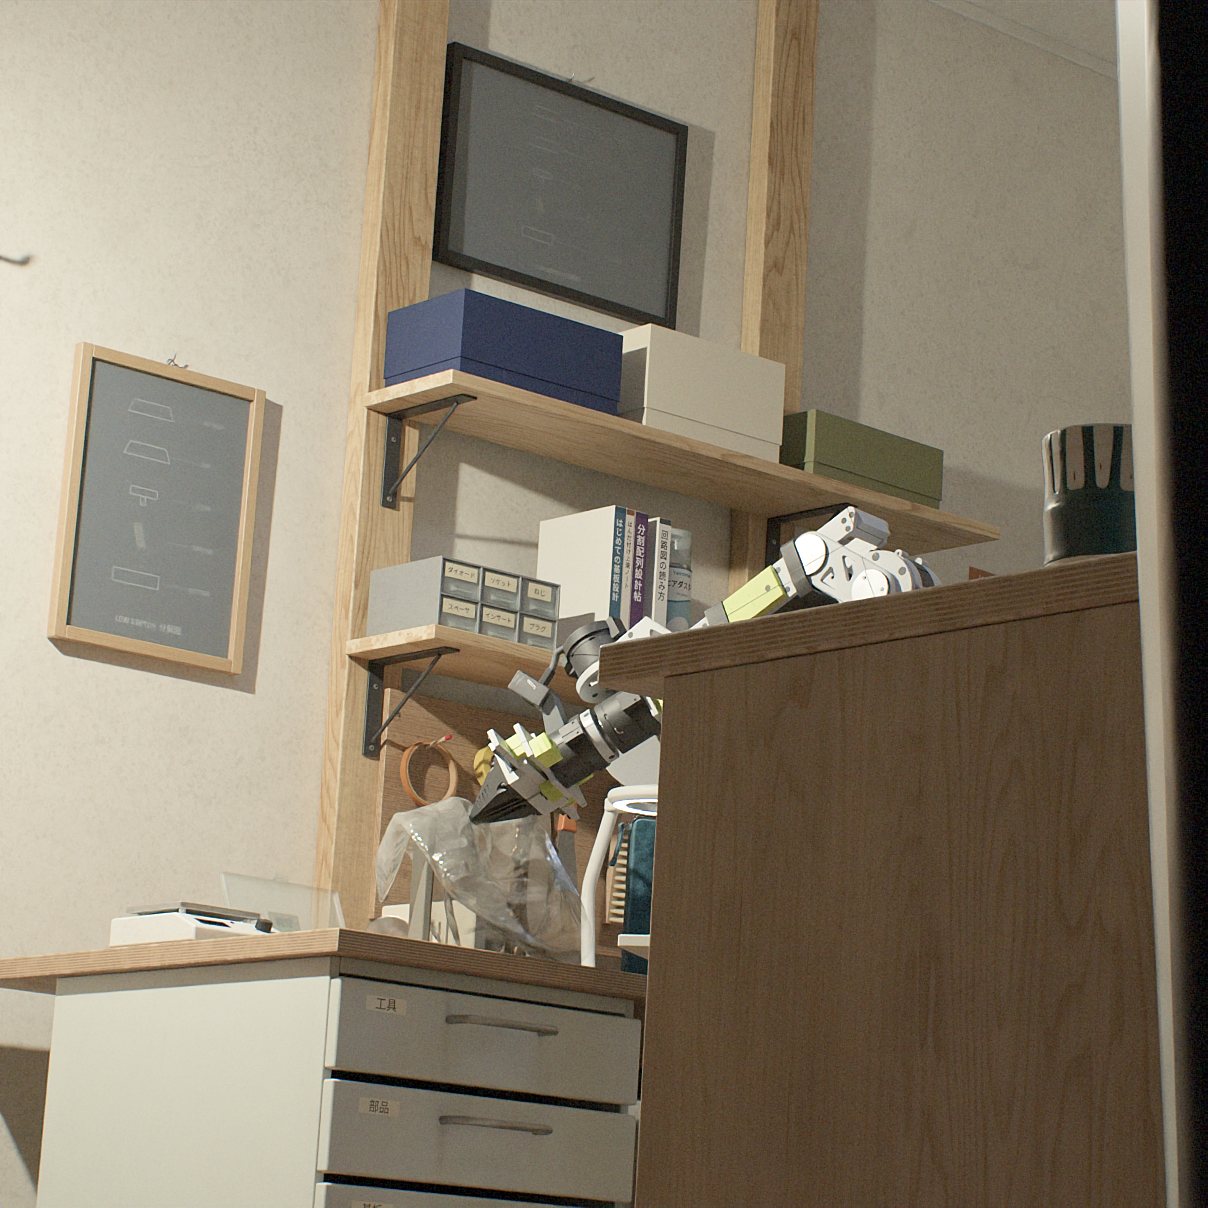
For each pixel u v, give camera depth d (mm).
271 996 3481
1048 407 5328
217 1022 3544
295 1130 3410
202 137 4338
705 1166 1844
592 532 4465
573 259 4709
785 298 4924
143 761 4164
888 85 5181
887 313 5117
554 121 4715
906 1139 1737
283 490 4352
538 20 4735
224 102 4367
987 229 5287
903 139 5188
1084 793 1690
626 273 4770
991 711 1747
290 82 4440
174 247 4289
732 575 4828
